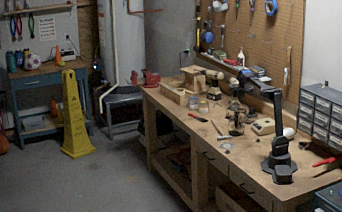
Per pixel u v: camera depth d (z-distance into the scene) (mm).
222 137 2711
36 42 4608
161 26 4715
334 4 2370
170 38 4542
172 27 4447
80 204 3478
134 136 4827
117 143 4643
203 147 2866
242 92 2645
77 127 4269
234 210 2929
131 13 4420
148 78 3669
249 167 2384
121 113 5465
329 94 2395
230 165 2470
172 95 3359
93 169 4071
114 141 4689
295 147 2622
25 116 4752
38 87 4772
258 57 3101
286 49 2798
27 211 3306
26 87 4236
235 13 3272
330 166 2386
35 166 4060
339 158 2365
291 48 2750
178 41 4368
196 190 3124
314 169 2356
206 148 2827
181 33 4271
